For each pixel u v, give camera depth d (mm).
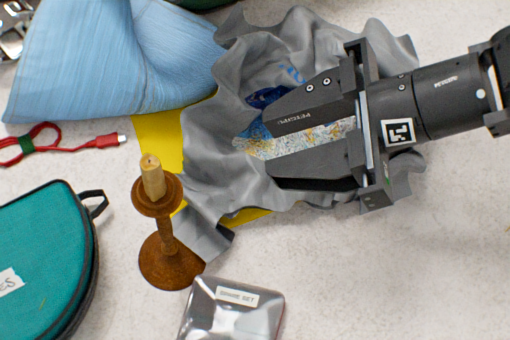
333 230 1091
